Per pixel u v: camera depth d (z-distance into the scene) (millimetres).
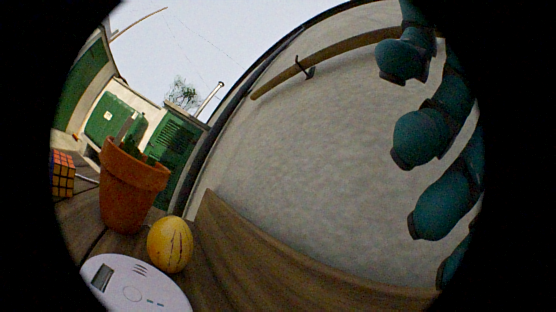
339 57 222
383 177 83
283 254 94
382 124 99
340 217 100
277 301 65
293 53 651
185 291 76
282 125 259
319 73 255
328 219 108
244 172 283
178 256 97
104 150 67
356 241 76
